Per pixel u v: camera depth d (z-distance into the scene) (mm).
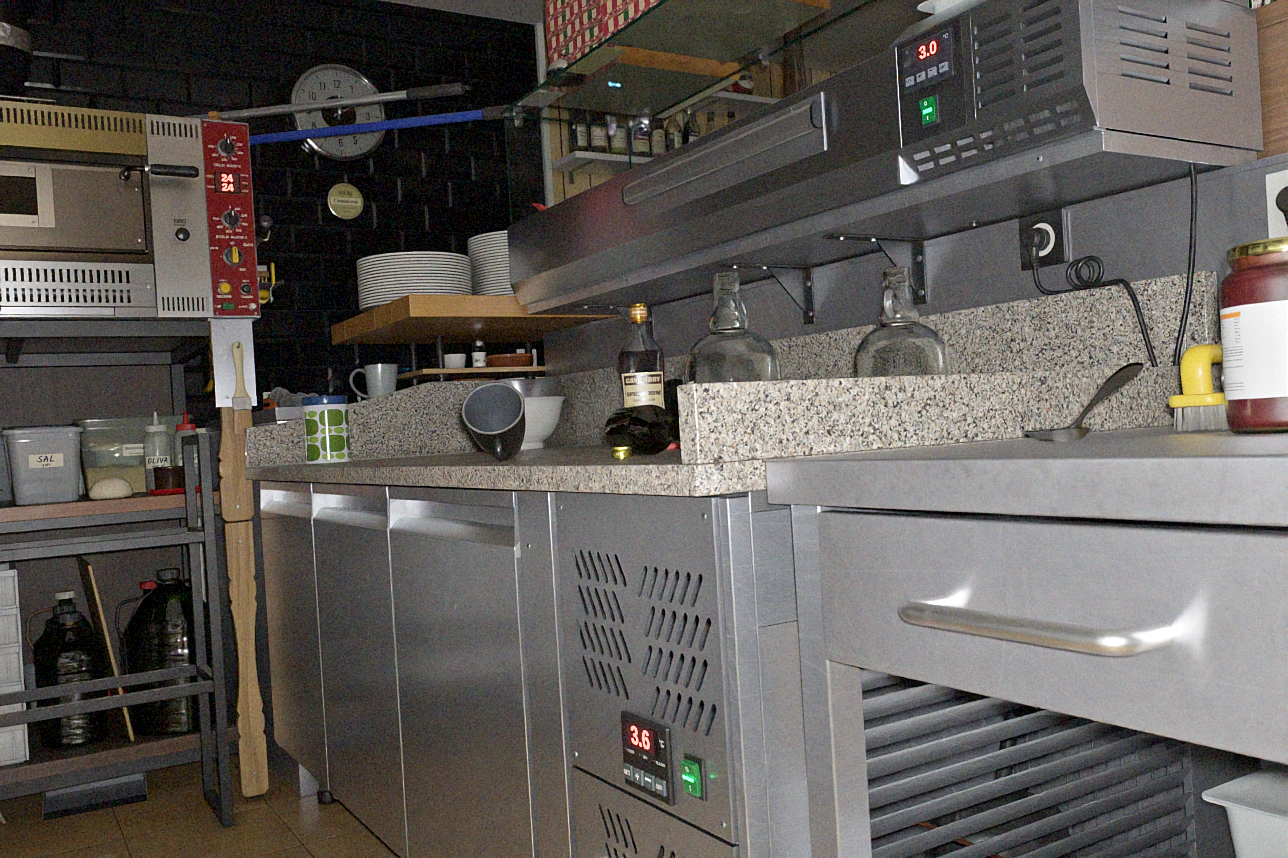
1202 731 653
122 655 3383
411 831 1859
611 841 1246
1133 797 1339
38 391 3388
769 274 2250
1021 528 758
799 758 1058
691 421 1012
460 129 4204
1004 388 1224
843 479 910
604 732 1246
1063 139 1345
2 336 2559
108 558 3478
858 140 1626
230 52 3763
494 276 2998
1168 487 661
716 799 1057
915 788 1149
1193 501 647
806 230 1798
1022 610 762
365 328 2878
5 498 3156
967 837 1402
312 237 3894
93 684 2689
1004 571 773
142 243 2688
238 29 3779
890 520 868
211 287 2750
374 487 1941
